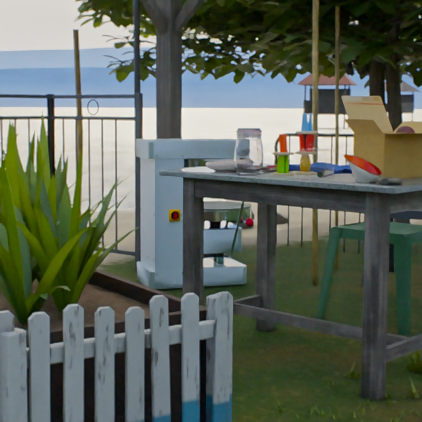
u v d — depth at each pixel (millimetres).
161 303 2031
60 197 2748
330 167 3546
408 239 3814
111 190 2316
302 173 3238
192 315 2081
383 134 3027
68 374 1919
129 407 2011
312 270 4845
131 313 1990
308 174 3236
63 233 2323
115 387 2096
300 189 3074
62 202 2321
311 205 3048
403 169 3095
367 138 3091
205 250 4725
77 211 2247
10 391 1824
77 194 2233
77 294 2269
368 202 2885
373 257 2888
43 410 1895
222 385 2148
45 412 1898
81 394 1941
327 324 3337
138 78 5606
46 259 2186
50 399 2007
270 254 3800
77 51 6724
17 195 2424
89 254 2325
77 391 1935
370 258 2896
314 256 4828
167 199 4636
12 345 1818
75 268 2213
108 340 1965
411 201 3008
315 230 4813
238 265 4834
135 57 5592
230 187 3292
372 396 2932
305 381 3134
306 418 2760
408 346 3075
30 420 1883
